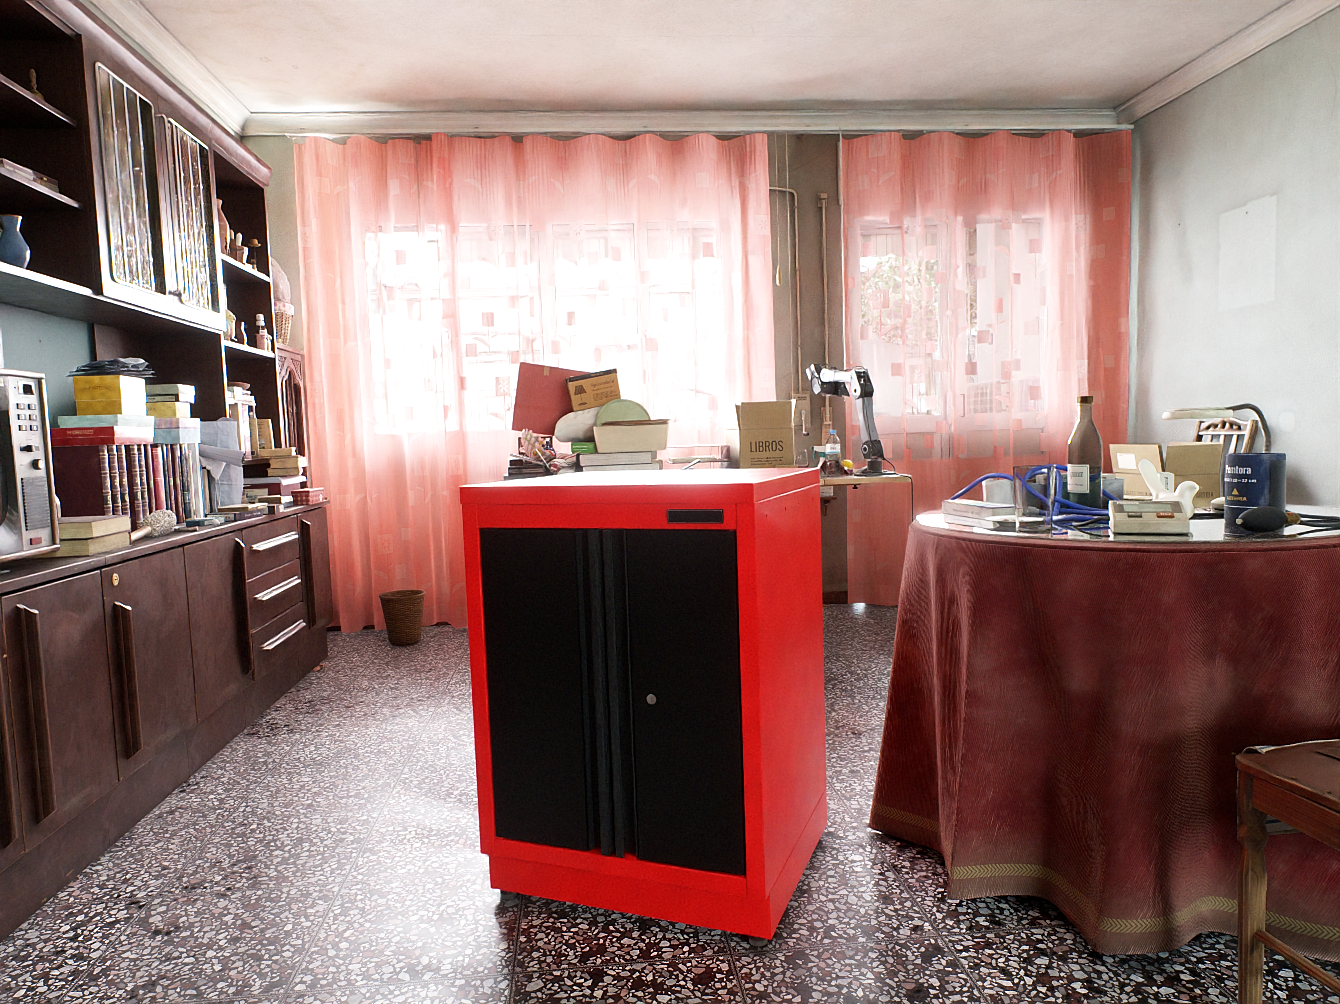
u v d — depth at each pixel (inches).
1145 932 60.32
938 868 76.87
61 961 67.53
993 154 181.63
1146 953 60.34
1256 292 155.02
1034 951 64.37
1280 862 60.60
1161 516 64.55
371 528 176.88
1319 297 141.99
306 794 98.21
